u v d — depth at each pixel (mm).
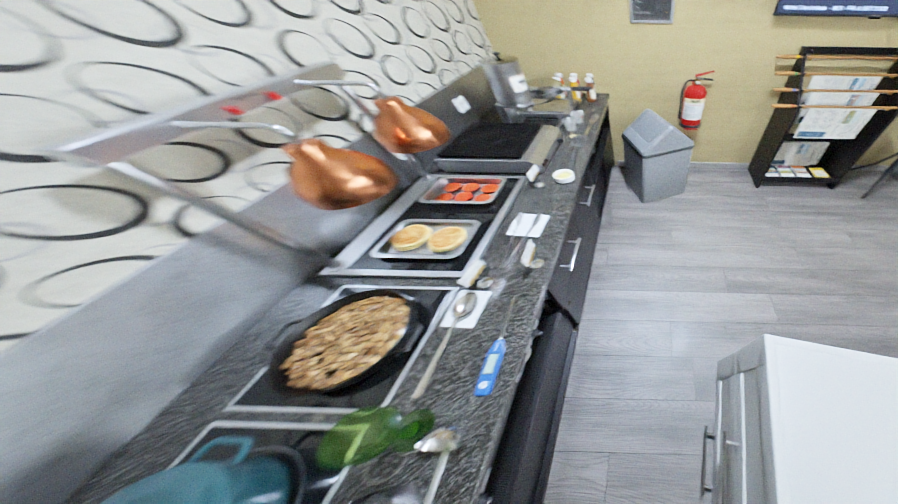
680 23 1682
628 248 1912
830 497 592
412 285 835
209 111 589
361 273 844
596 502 1019
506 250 937
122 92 554
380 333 701
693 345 1436
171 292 610
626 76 1959
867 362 792
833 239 1989
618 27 1707
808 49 1751
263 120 757
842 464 631
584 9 1633
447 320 753
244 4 715
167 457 546
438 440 562
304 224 842
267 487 481
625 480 1063
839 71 1899
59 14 493
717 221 2116
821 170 2456
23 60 466
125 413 560
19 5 461
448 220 983
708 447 1137
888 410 708
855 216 2169
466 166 1226
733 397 1016
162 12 596
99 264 536
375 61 1058
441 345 694
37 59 476
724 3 1594
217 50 673
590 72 1941
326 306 736
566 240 1124
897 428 681
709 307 1593
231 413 599
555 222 1038
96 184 530
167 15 602
